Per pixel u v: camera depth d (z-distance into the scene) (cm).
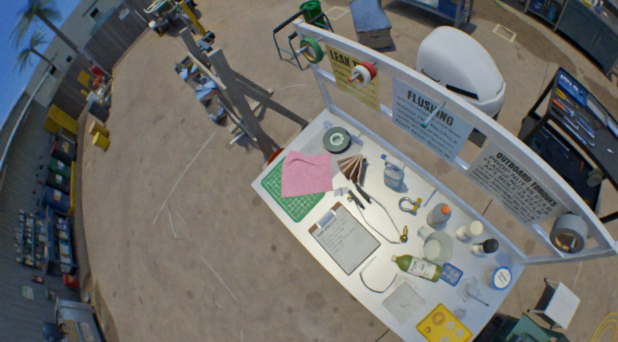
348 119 130.9
